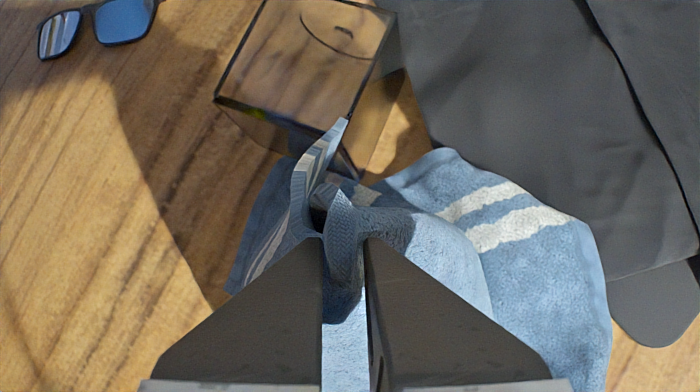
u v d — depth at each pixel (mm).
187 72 343
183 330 300
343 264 107
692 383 241
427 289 95
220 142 325
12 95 373
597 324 249
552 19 299
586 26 292
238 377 67
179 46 350
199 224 314
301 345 76
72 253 326
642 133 265
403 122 307
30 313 322
